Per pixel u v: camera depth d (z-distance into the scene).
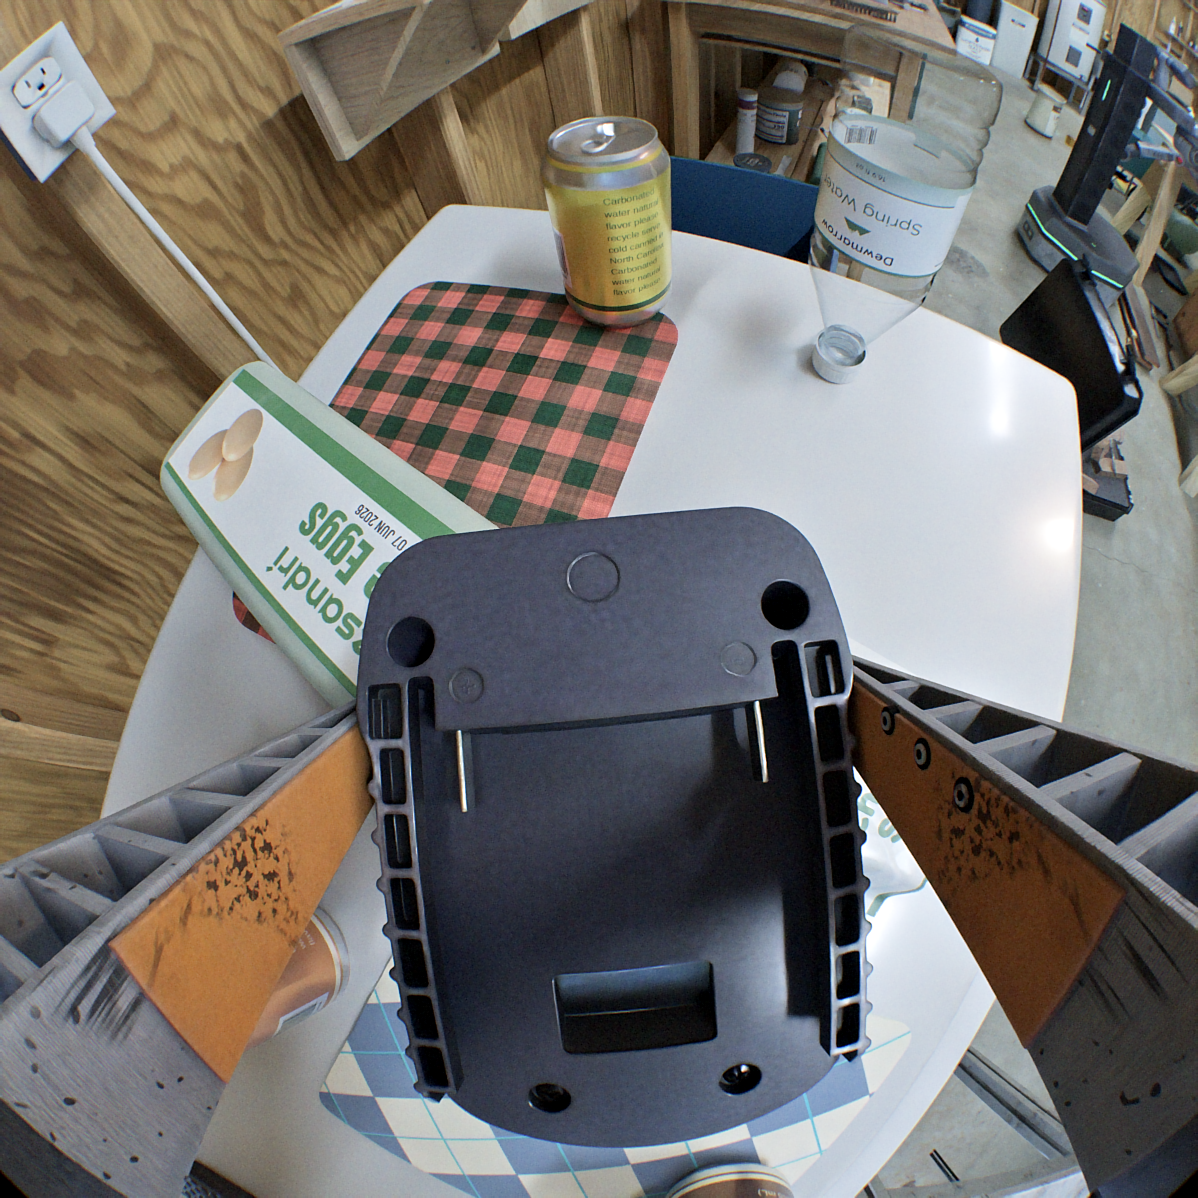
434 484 0.220
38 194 0.161
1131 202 1.188
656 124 1.063
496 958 0.075
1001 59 2.162
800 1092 0.064
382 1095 0.189
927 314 0.304
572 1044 0.071
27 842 0.322
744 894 0.077
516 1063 0.068
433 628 0.080
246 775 0.063
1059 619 0.233
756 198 0.906
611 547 0.084
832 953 0.064
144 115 0.225
